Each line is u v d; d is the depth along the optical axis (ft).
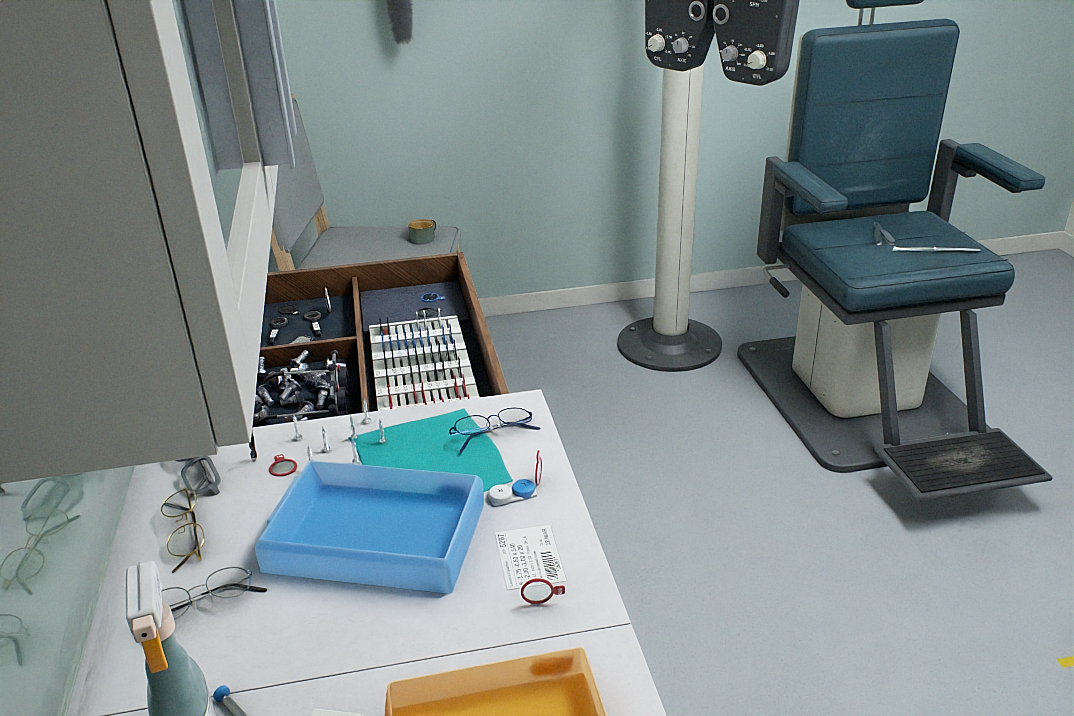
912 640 7.227
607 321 11.698
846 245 9.001
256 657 3.389
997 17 11.279
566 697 3.168
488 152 10.871
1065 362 10.579
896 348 9.262
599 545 3.839
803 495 8.729
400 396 5.292
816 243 9.072
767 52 6.679
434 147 10.718
